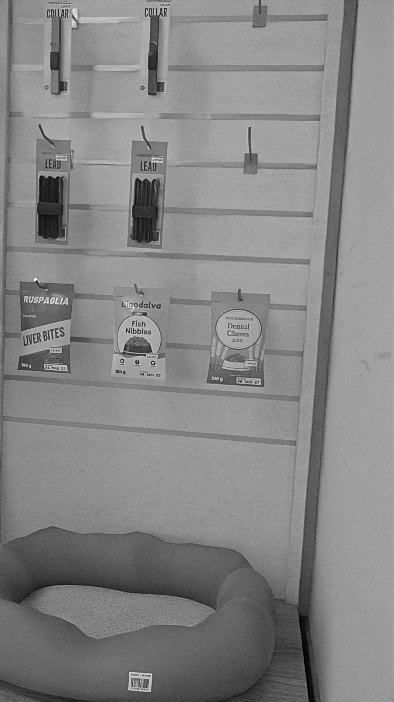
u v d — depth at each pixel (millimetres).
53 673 851
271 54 1118
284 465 1191
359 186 930
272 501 1201
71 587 1146
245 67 1126
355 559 755
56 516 1271
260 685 936
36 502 1275
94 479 1251
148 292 1102
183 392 1205
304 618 1245
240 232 1158
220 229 1163
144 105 1161
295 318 1159
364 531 709
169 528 1238
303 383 1153
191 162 1158
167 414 1215
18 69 1189
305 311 1155
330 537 994
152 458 1228
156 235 1114
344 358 969
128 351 1101
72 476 1257
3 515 1289
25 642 869
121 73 1161
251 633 885
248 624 893
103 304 1212
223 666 856
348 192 1056
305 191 1134
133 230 1104
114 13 1152
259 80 1126
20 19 1178
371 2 933
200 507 1224
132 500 1244
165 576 1131
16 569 1067
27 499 1277
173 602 1110
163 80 1078
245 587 998
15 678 864
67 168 1116
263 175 1142
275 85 1123
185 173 1162
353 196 989
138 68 1155
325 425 1167
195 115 1148
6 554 1072
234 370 1079
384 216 715
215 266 1172
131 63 1157
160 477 1230
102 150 1181
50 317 1114
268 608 984
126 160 1176
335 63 1088
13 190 1215
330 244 1172
